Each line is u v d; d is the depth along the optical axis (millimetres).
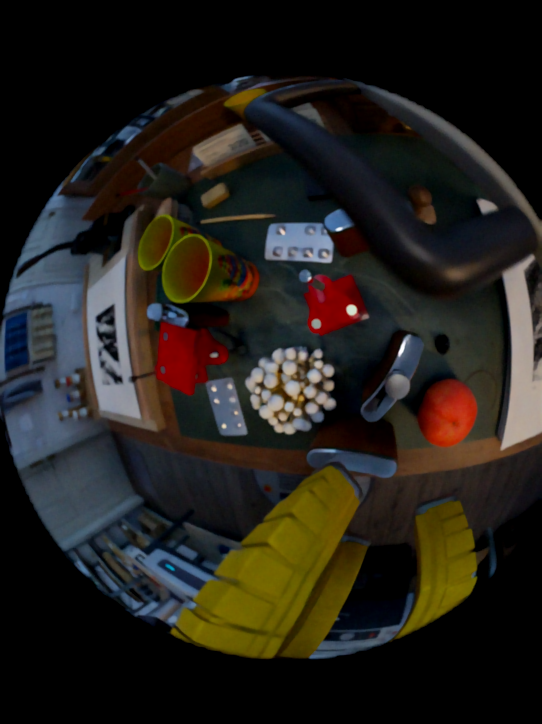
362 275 285
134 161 293
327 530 62
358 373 310
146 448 1769
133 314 394
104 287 452
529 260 154
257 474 1032
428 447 288
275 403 254
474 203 188
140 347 415
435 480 974
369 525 1156
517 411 206
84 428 1576
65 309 1379
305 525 59
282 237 308
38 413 1009
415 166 211
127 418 486
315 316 245
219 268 232
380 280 278
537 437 195
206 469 1504
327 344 318
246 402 378
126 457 2011
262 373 275
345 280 285
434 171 200
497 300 215
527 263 158
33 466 782
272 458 382
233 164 293
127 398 465
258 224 319
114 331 450
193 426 433
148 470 1854
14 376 686
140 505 1994
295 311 325
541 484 566
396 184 234
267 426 372
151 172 271
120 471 2034
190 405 425
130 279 381
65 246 268
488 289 219
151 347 443
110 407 518
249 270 303
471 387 253
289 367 256
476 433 256
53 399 1235
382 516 1113
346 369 315
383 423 279
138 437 532
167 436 474
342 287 288
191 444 447
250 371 365
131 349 406
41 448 948
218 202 329
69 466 1346
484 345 236
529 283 167
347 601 718
